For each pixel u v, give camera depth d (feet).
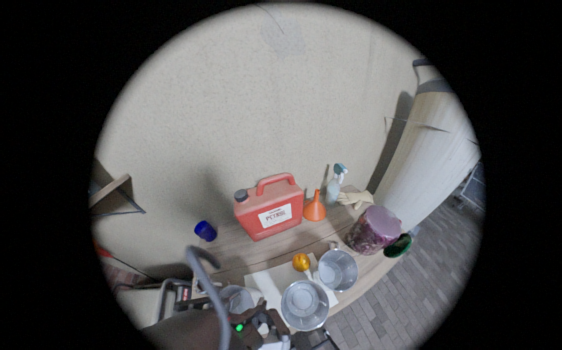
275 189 1.201
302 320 0.633
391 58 0.597
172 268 2.184
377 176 2.670
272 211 1.134
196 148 0.882
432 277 1.885
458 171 0.604
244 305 0.816
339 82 0.850
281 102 0.897
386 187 1.928
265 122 0.996
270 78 0.699
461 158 0.510
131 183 0.665
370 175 2.465
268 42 0.448
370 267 0.995
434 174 0.907
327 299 0.599
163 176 0.861
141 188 0.771
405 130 1.243
